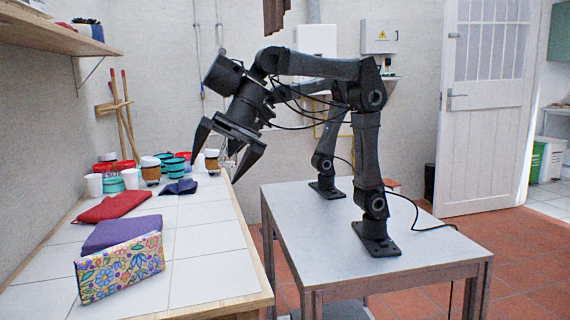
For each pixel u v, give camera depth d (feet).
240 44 8.178
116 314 2.189
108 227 3.222
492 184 9.207
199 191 4.553
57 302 2.329
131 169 4.768
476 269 2.586
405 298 5.941
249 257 2.832
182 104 8.113
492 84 8.521
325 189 4.056
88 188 4.458
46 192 3.539
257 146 2.196
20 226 2.963
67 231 3.466
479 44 8.254
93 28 4.433
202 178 5.143
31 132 3.336
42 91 3.671
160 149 8.192
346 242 2.875
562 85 12.387
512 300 5.739
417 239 2.870
